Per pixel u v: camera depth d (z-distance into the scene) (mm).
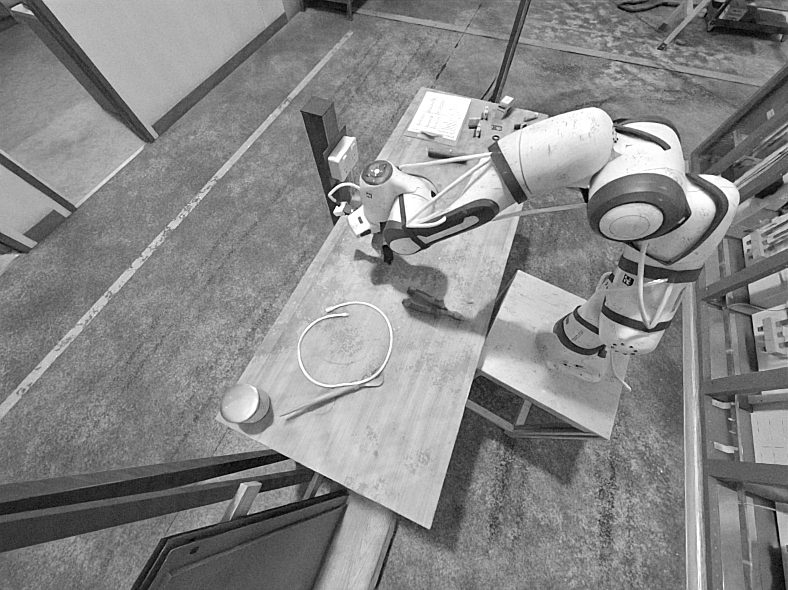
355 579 1240
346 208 789
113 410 1614
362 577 1243
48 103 2869
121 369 1713
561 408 855
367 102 2794
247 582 762
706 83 2838
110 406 1624
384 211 672
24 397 1652
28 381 1691
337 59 3132
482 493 1420
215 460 781
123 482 499
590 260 1986
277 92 2888
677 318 1795
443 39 3276
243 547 685
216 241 2106
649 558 1304
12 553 1349
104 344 1781
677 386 1621
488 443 1514
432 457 702
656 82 2859
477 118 1198
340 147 839
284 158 2473
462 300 882
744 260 1870
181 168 2441
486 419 1564
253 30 3130
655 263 485
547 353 898
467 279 913
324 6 3671
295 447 717
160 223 2187
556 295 1014
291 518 898
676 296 523
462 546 1333
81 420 1594
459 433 1536
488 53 3135
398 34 3340
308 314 870
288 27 3452
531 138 433
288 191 2308
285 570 954
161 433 1560
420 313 866
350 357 812
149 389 1660
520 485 1432
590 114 393
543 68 2995
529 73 2960
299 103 2804
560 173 429
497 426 1548
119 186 2362
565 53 3111
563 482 1434
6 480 1476
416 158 1154
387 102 2789
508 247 963
